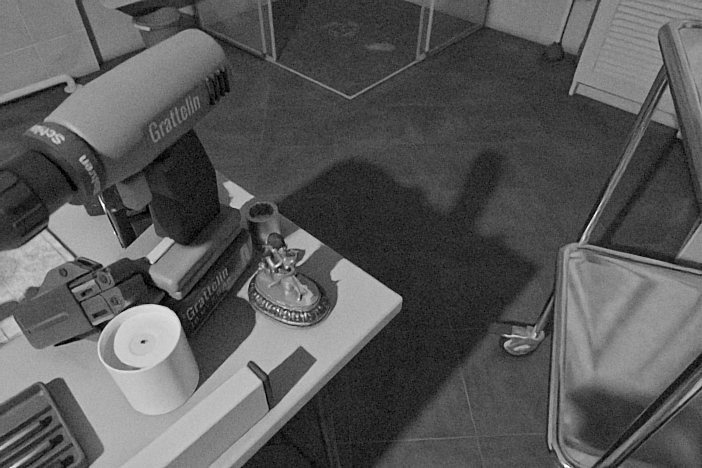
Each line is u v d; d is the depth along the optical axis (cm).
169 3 261.8
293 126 210.2
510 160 194.8
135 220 45.8
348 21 293.3
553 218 171.0
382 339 135.3
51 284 42.3
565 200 177.9
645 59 201.6
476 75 245.0
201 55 36.0
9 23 206.7
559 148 201.1
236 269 47.4
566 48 264.1
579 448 70.2
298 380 41.5
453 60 256.4
